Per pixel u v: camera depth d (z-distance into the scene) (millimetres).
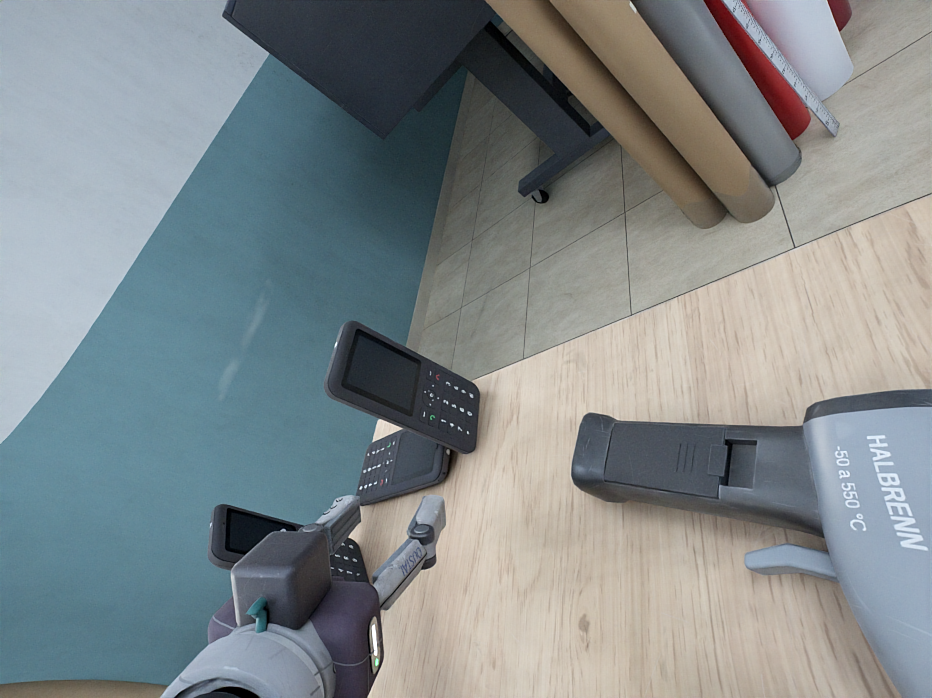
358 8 1255
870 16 1359
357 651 160
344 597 171
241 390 1855
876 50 1294
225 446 1752
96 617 1400
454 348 2223
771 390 220
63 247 1633
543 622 255
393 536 390
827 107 1309
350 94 1460
